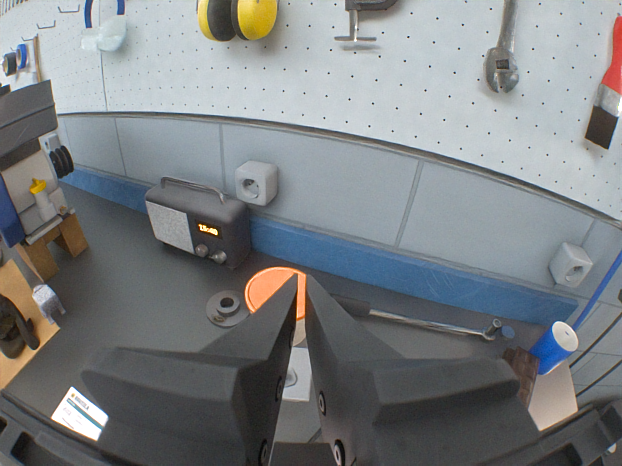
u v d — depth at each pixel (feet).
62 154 1.581
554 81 0.885
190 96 1.605
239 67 1.406
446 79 1.112
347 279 2.004
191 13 1.273
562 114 0.946
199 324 1.562
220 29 1.109
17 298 1.323
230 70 1.431
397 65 1.159
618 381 1.672
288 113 1.481
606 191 1.000
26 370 0.948
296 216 1.945
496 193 1.377
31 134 0.982
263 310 0.257
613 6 0.490
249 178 1.689
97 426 0.883
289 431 1.098
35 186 1.227
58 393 0.937
